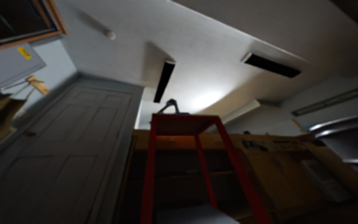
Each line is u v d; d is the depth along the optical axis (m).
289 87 2.231
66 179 0.834
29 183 0.767
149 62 1.517
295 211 1.006
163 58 1.474
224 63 1.604
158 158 1.327
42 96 1.127
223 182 1.356
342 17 1.007
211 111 3.041
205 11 0.911
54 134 1.023
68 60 1.380
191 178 1.277
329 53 1.350
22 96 0.946
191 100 2.467
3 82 0.732
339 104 1.871
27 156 0.859
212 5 0.879
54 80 1.233
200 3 0.864
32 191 0.741
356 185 1.319
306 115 2.225
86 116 1.242
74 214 0.725
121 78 1.754
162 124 0.824
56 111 1.180
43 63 0.977
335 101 1.905
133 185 1.070
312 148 1.703
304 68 1.782
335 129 0.710
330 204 1.181
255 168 1.143
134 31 1.165
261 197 1.016
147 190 0.387
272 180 1.100
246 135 1.512
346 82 1.845
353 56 1.411
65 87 1.416
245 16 0.958
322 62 1.472
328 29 1.095
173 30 1.177
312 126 2.113
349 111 1.768
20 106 0.869
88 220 0.719
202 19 1.103
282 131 2.534
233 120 3.787
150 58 1.463
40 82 1.022
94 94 1.517
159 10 1.021
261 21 0.999
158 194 1.079
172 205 0.798
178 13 1.048
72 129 1.108
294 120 2.381
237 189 1.255
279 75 1.897
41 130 1.012
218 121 0.707
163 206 0.790
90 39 1.211
